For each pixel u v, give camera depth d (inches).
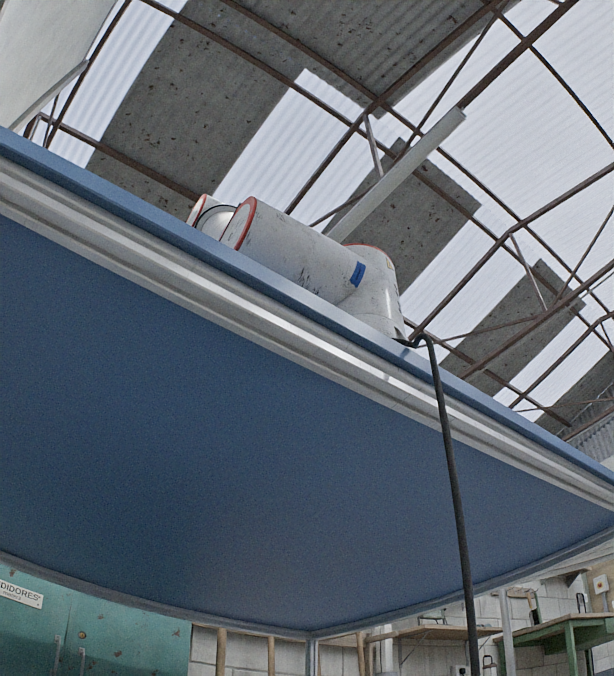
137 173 147.27
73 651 49.51
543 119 133.31
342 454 26.76
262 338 18.60
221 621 57.38
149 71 128.68
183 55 127.35
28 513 35.86
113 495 31.62
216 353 21.12
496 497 31.22
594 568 187.83
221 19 122.39
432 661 95.22
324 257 25.13
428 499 30.98
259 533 35.13
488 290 187.83
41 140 135.71
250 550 37.91
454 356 205.68
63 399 23.86
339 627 59.70
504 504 32.14
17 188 13.99
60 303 19.14
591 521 36.27
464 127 141.81
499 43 116.51
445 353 203.68
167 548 38.62
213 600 51.06
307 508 31.76
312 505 31.42
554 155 142.57
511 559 41.64
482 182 157.55
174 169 148.39
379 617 55.36
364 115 138.87
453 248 175.06
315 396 23.10
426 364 22.29
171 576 44.79
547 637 116.77
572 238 169.34
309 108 141.34
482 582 46.58
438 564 41.11
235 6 117.00
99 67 125.71
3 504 35.15
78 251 15.74
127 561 42.32
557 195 155.23
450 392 22.86
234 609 53.95
